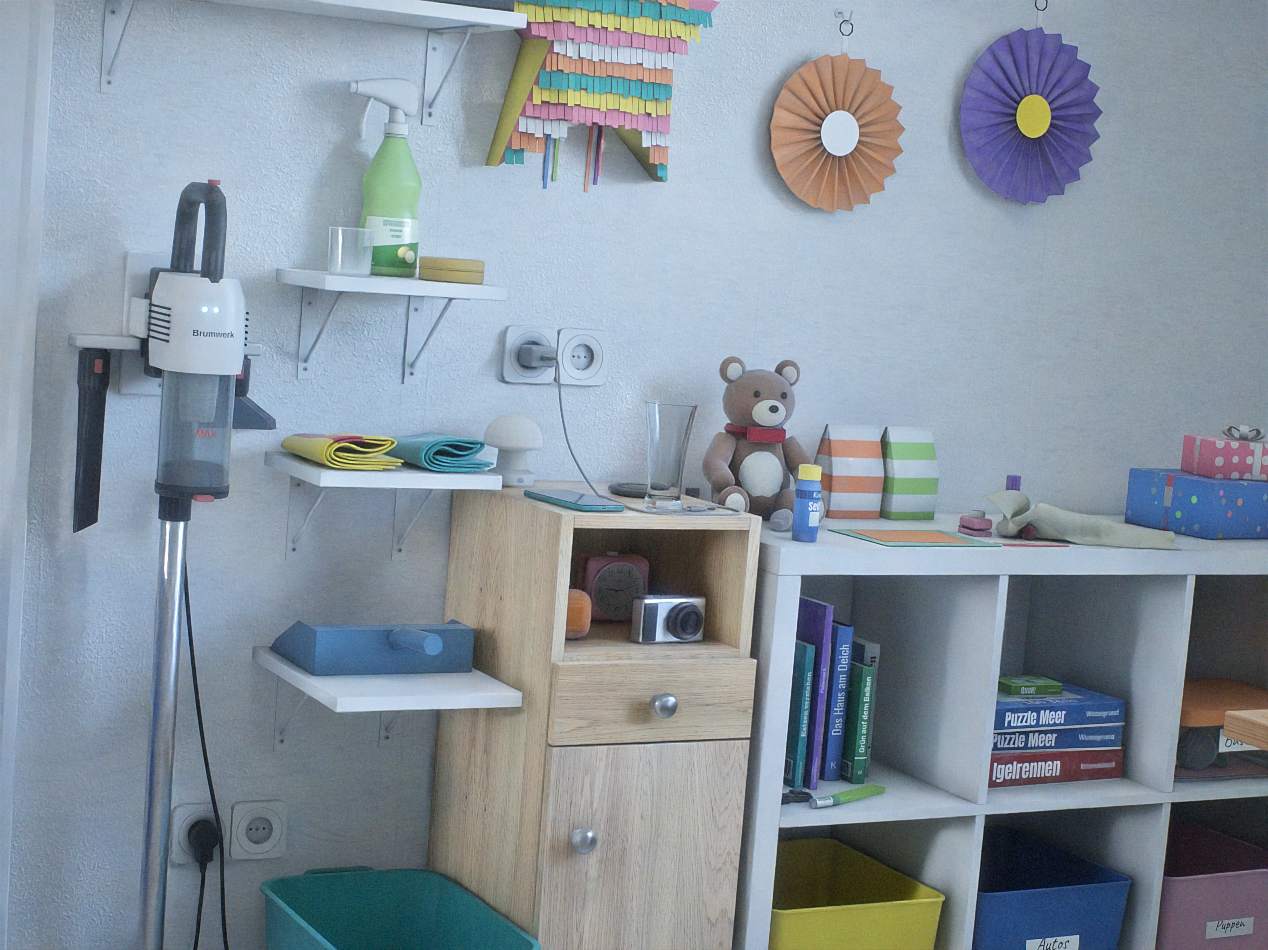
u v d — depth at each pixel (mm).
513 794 3026
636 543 3332
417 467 3049
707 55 3342
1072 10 3643
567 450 3318
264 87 3034
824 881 3562
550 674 2938
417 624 3056
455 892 3137
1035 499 3735
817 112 3412
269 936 3055
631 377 3352
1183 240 3813
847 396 3535
